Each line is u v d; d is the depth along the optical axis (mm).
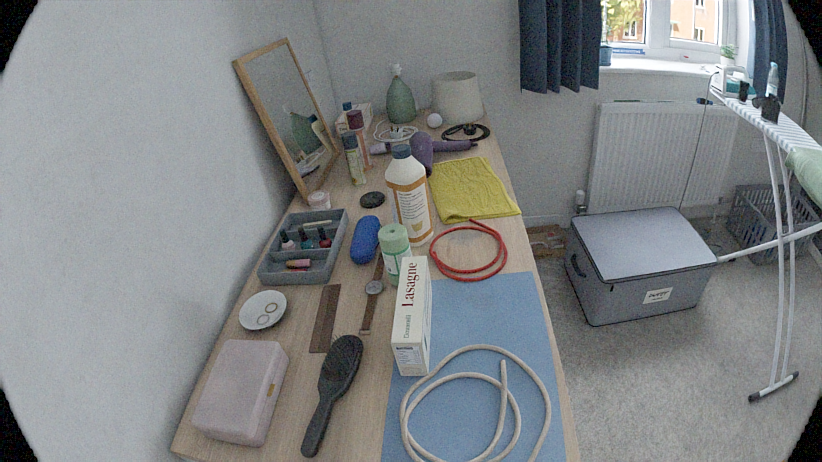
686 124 1452
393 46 1470
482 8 1345
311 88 1319
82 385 354
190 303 637
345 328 674
